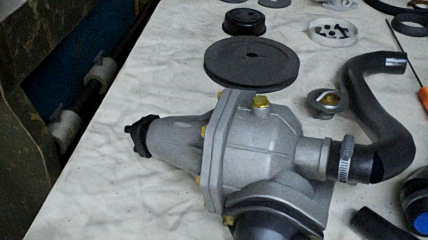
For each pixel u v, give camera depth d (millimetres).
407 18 818
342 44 733
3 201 1093
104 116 575
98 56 1252
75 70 1398
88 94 1197
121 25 1751
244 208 366
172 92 625
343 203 469
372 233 416
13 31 869
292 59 675
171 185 484
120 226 439
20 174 1012
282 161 381
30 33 930
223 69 650
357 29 757
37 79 1177
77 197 467
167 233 434
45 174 993
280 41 751
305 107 603
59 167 1045
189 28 782
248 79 628
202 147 414
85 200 464
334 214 457
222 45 705
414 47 745
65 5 1063
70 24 1103
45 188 1025
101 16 1541
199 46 731
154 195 472
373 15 841
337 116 589
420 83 640
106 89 1268
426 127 574
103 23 1568
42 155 956
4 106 885
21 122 907
